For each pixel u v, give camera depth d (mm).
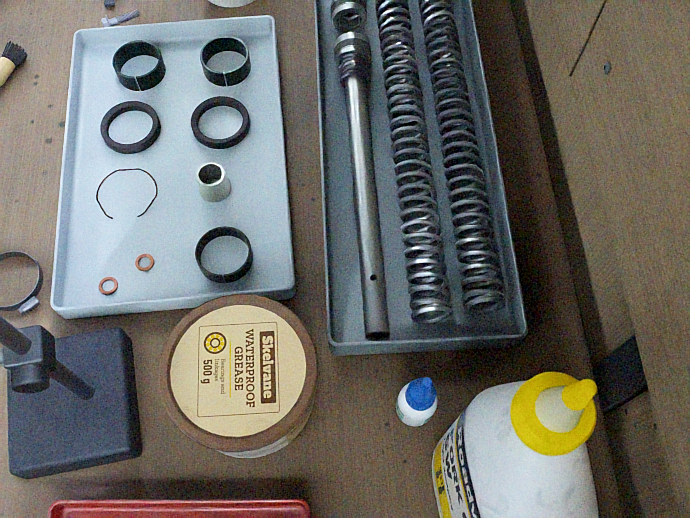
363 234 579
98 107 656
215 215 608
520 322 552
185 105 658
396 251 596
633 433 538
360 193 594
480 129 650
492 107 665
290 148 642
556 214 617
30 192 619
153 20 706
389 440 532
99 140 640
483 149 641
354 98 632
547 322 574
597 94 479
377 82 672
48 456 490
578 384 279
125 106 644
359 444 530
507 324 570
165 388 467
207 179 618
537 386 318
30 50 688
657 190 402
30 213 610
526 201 622
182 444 528
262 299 496
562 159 661
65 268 582
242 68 655
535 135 653
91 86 666
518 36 705
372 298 556
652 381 422
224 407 464
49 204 614
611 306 568
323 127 647
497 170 604
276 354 480
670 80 380
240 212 610
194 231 601
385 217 610
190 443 529
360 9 670
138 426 524
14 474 488
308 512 489
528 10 734
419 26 703
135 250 593
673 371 395
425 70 679
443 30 656
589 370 557
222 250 594
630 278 445
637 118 422
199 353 480
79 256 590
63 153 607
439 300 542
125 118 650
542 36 695
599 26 468
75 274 583
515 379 553
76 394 491
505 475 339
